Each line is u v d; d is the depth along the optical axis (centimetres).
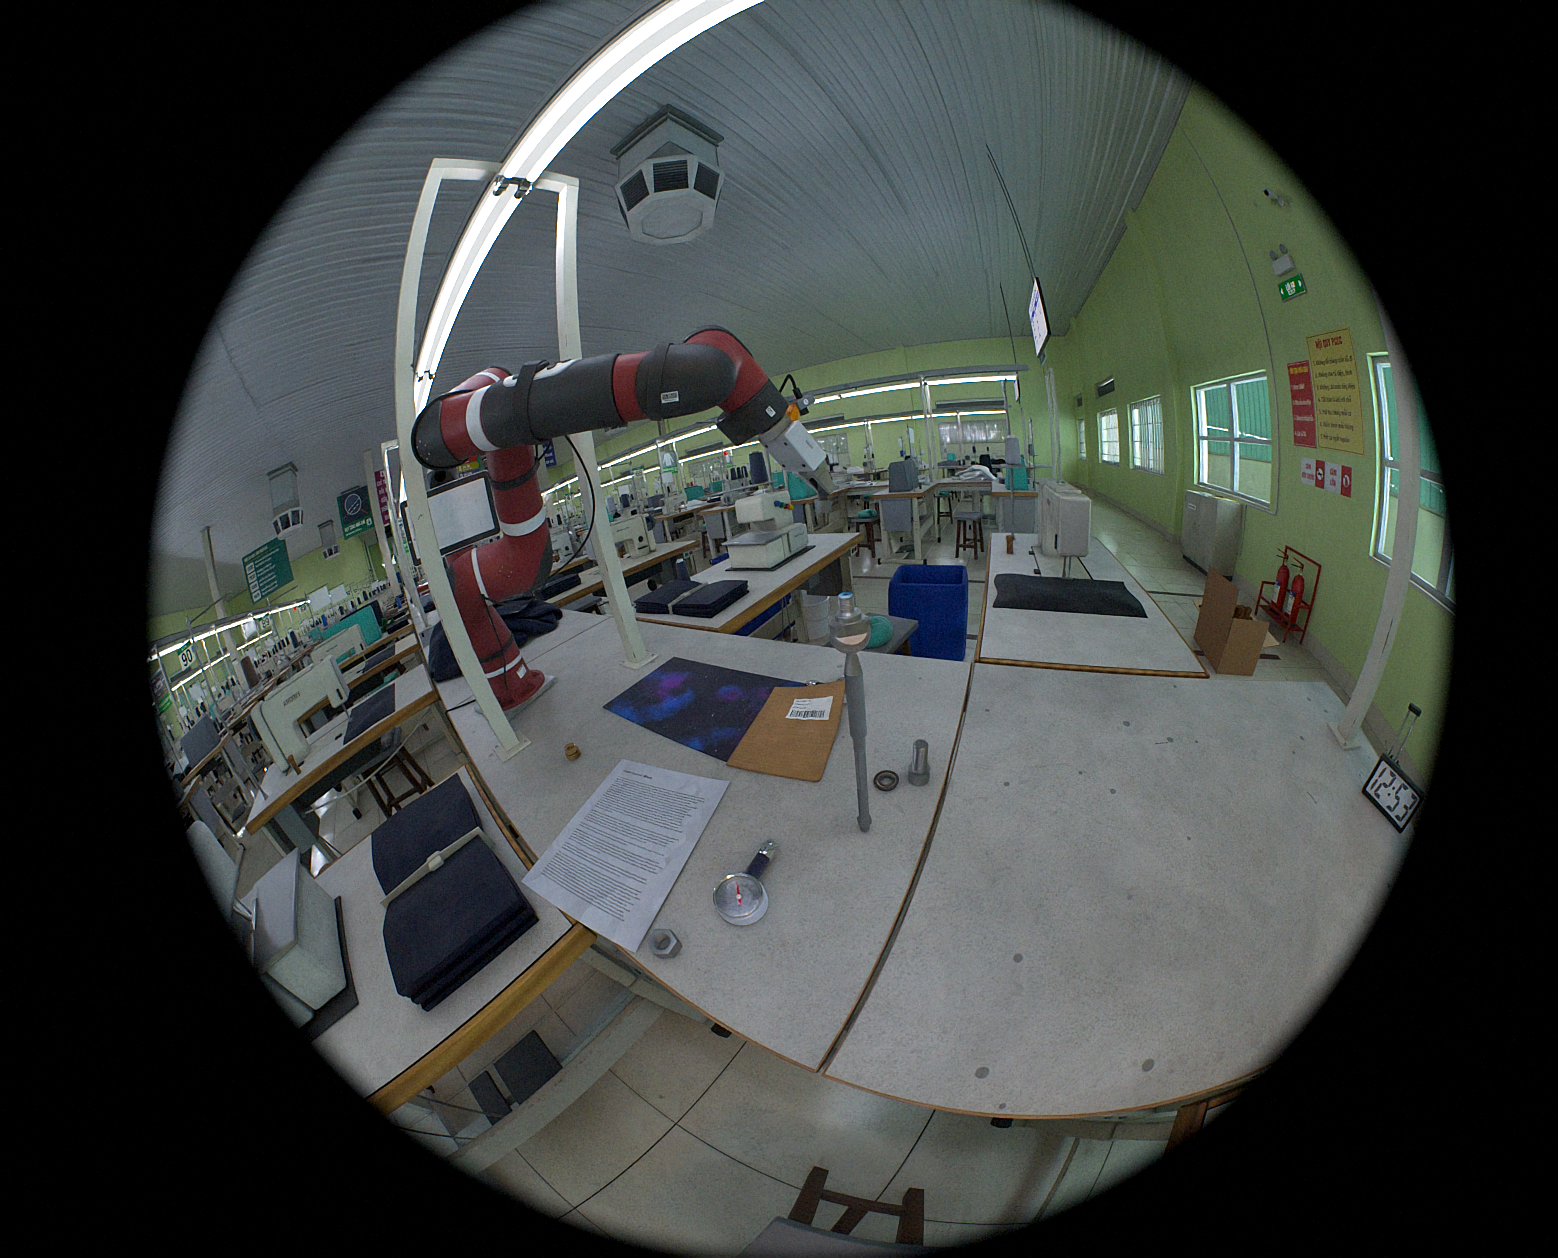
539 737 63.0
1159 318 227.1
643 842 40.2
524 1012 43.3
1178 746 34.2
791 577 139.0
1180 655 51.7
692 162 140.5
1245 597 174.0
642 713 68.6
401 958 11.0
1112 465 584.2
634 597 423.5
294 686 42.0
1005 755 45.5
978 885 29.3
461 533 62.9
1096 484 724.5
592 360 30.7
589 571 226.4
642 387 32.4
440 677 91.5
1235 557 195.2
